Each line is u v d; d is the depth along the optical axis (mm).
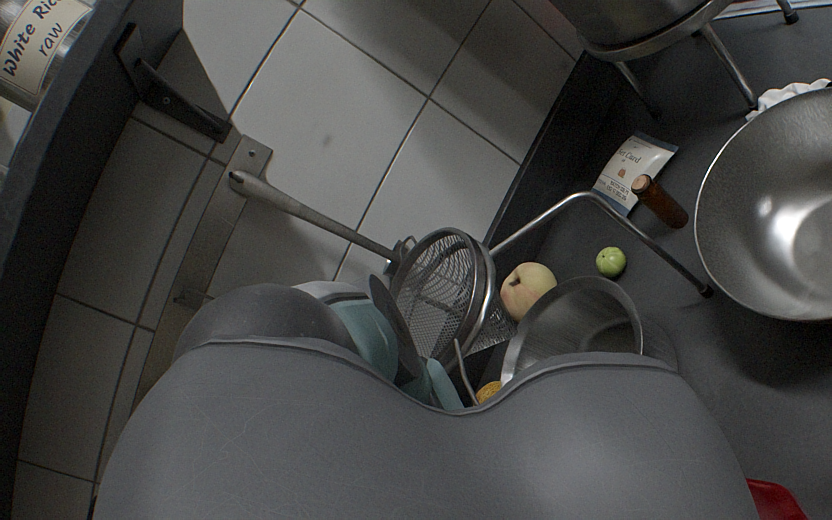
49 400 358
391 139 593
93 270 379
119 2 194
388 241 626
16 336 247
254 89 459
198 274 463
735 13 703
